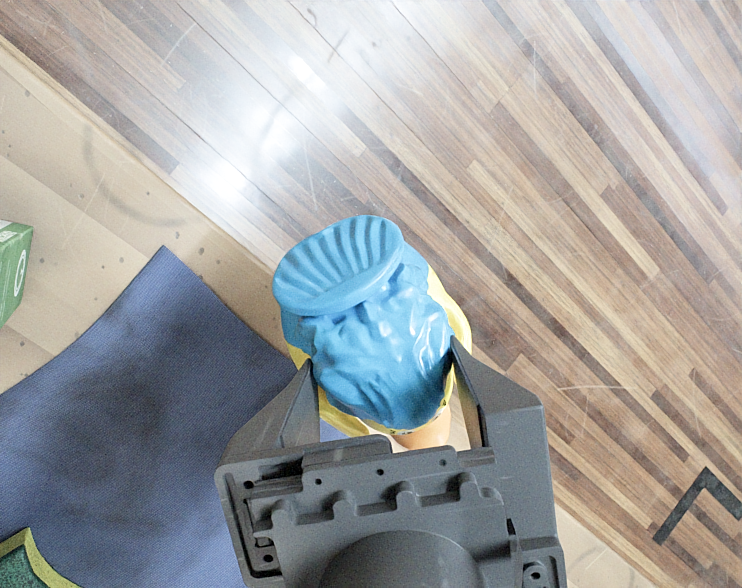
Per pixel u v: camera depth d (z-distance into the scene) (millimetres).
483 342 1498
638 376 1692
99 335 382
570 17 1417
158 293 389
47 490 389
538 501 227
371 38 1268
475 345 1492
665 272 1657
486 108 1387
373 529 202
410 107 1325
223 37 1171
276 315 420
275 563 226
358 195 1321
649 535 1822
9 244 291
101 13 1094
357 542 203
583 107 1474
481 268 1458
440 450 201
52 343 375
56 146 356
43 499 389
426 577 183
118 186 371
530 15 1382
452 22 1322
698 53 1561
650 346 1687
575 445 1660
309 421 269
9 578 365
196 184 1203
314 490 204
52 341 374
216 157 1206
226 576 442
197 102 1176
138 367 394
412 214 1372
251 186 1240
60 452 387
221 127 1199
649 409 1729
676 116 1573
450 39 1327
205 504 426
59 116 354
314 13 1220
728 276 1739
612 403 1677
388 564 188
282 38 1208
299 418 254
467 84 1360
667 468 1796
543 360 1571
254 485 217
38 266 364
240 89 1198
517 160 1438
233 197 1231
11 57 342
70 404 383
